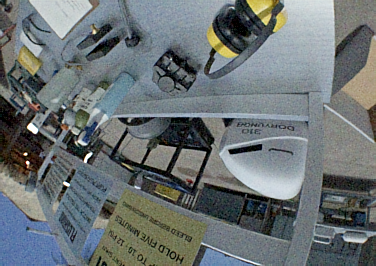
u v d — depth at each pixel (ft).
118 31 1.308
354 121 2.829
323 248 9.735
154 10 1.032
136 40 1.278
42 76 2.908
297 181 3.891
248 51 0.509
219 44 0.811
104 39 1.447
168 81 1.346
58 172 2.409
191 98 1.762
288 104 1.170
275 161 4.227
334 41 0.713
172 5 0.960
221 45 0.811
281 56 0.989
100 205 1.475
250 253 0.758
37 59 2.264
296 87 1.138
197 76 1.489
